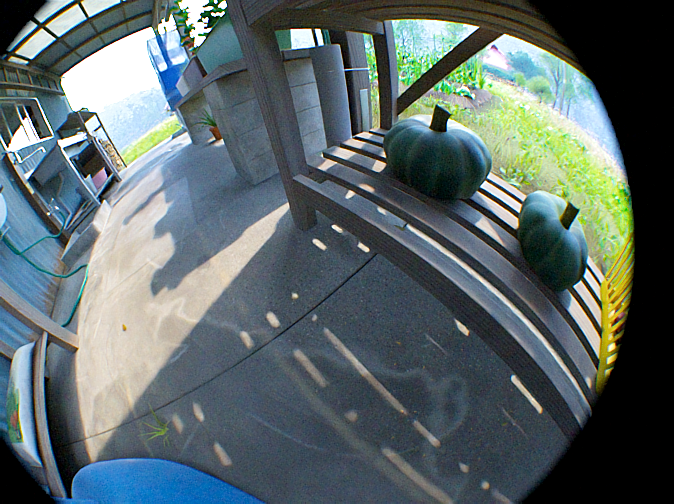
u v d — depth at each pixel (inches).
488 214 8.53
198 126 55.04
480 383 6.88
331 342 12.35
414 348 10.43
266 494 5.66
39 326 9.57
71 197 46.67
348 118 19.57
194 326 15.27
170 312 16.71
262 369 12.05
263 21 6.20
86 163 58.49
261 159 25.72
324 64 14.42
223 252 20.27
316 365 11.54
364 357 11.11
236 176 31.34
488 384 6.50
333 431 8.39
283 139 12.28
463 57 6.50
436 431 6.22
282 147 12.69
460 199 10.16
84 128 47.37
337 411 9.23
